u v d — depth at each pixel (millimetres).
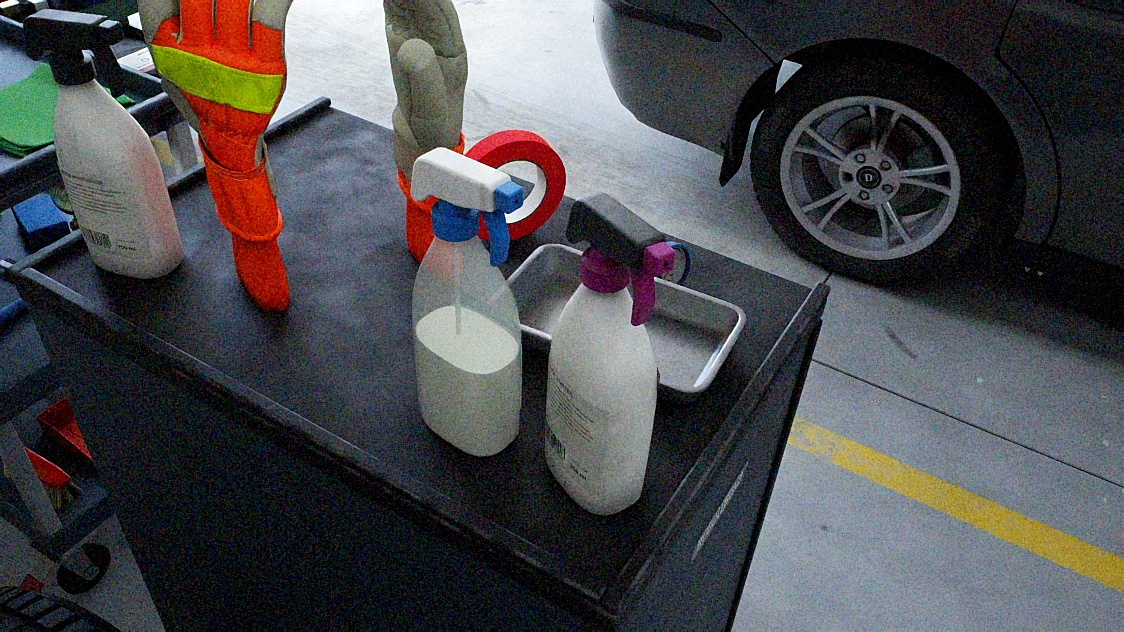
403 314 935
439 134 813
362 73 3418
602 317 657
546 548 731
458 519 735
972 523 1984
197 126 855
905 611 1815
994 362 2374
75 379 1016
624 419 682
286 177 1113
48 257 965
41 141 1361
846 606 1818
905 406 2240
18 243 1722
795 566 1882
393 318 929
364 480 781
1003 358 2387
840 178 2487
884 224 2487
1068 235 2229
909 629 1786
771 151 2518
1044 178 2155
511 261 1008
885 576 1874
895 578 1871
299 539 927
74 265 970
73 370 1005
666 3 2437
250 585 1077
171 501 1065
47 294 925
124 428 1018
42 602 956
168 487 1045
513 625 784
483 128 3154
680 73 2537
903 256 2484
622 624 710
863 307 2518
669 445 818
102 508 1656
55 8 2474
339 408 834
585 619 712
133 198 891
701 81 2515
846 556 1906
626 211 620
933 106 2221
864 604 1823
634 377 668
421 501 749
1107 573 1903
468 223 678
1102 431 2206
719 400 863
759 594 1830
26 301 965
